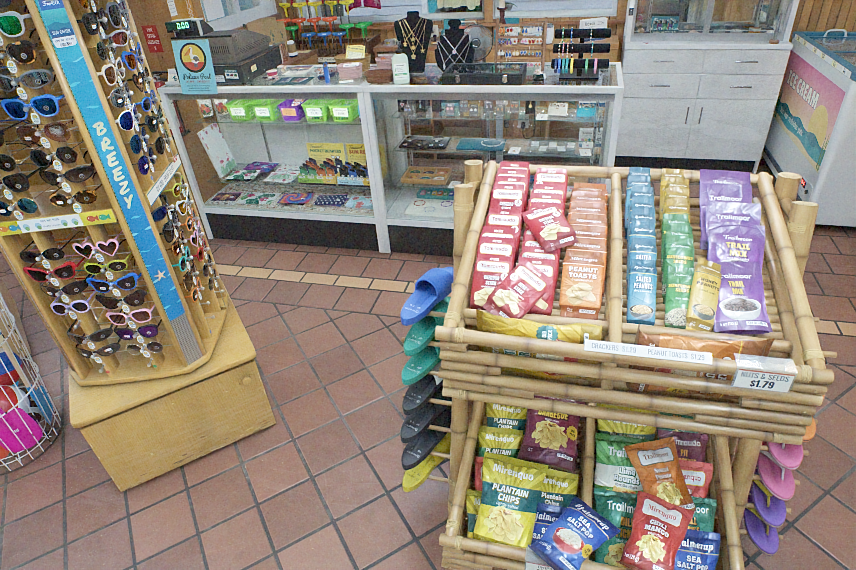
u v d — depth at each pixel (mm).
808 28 3400
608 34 2499
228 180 3659
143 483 1957
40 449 2118
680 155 3752
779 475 1380
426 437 1675
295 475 1946
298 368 2412
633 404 1081
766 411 1023
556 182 1426
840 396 2064
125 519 1838
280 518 1807
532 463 1452
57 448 2117
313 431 2111
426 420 1618
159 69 3212
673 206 1280
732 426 1057
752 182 1334
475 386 1178
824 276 2698
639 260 1189
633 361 1021
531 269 1201
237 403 1981
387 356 2438
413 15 2681
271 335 2617
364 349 2487
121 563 1707
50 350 2638
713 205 1252
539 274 1193
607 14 3723
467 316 1202
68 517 1856
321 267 3095
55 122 1328
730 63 3353
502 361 1111
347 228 3163
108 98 1399
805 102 3143
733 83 3412
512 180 1421
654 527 1272
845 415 1986
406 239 3101
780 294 1157
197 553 1721
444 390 1210
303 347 2528
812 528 1644
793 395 981
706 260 1154
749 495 1539
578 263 1208
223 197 3372
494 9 3880
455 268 1425
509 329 1112
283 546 1725
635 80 3553
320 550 1706
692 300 1115
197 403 1892
